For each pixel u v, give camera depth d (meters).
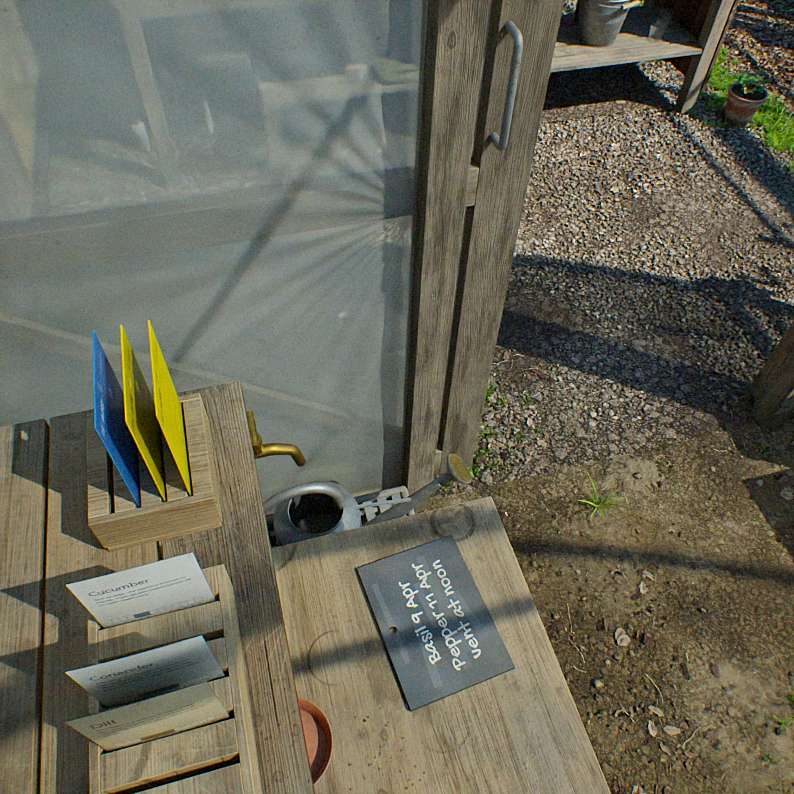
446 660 0.993
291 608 1.041
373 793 0.897
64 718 0.551
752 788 1.583
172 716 0.471
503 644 1.009
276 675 0.574
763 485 2.070
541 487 2.044
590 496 2.030
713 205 2.868
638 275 2.609
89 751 0.490
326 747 0.927
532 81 1.124
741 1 4.017
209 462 0.638
